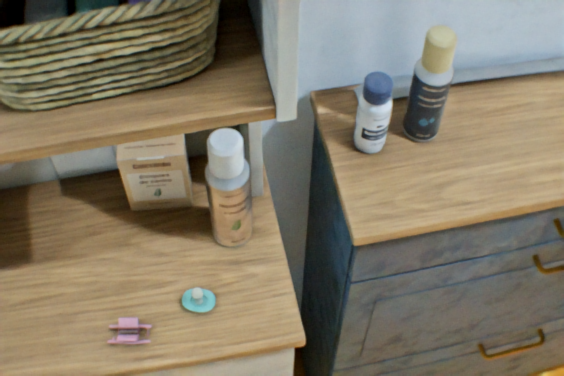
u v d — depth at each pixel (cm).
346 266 109.0
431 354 145.2
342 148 103.4
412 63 111.0
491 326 138.9
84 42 59.6
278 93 64.6
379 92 92.6
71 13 73.0
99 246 106.6
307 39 102.5
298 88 110.8
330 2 97.5
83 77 63.4
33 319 99.9
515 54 113.8
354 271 105.9
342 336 126.1
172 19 59.9
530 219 104.5
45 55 59.9
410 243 102.4
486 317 133.9
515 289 125.5
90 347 97.7
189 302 101.0
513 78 111.1
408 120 102.1
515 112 107.3
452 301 123.3
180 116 66.0
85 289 102.6
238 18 73.1
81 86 64.5
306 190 134.2
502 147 103.6
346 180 100.3
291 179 130.3
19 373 95.3
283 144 121.5
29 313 100.4
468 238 105.0
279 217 140.0
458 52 110.9
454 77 108.5
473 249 108.5
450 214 97.3
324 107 107.5
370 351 135.0
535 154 102.9
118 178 113.3
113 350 97.5
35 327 99.2
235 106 66.6
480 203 98.2
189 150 114.0
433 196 98.9
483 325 137.2
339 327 124.8
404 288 114.7
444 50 89.5
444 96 96.5
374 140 100.1
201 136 111.8
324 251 126.3
